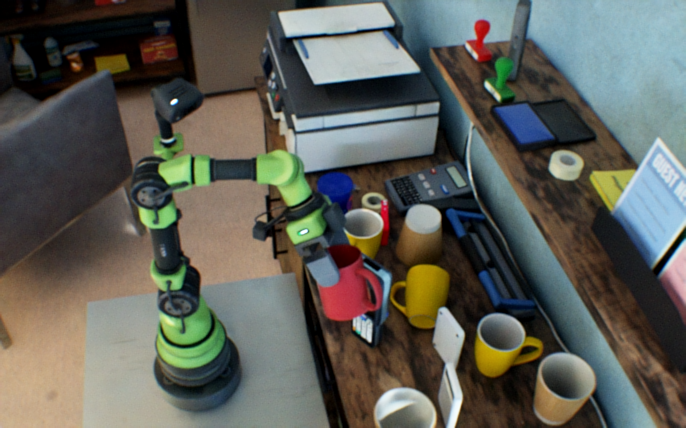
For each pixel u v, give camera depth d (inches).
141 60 125.88
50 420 78.77
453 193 63.75
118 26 132.56
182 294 46.69
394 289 56.69
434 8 71.85
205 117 122.53
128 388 54.88
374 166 68.73
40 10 113.45
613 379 48.29
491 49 50.84
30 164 76.46
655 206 33.20
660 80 38.27
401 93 64.96
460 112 69.59
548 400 46.34
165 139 56.71
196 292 47.65
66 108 78.01
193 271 48.54
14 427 77.79
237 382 55.03
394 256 60.08
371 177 67.51
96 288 93.59
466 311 55.94
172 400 53.19
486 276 54.52
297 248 41.76
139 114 122.81
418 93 65.05
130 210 104.88
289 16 71.47
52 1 115.86
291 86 65.29
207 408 53.62
